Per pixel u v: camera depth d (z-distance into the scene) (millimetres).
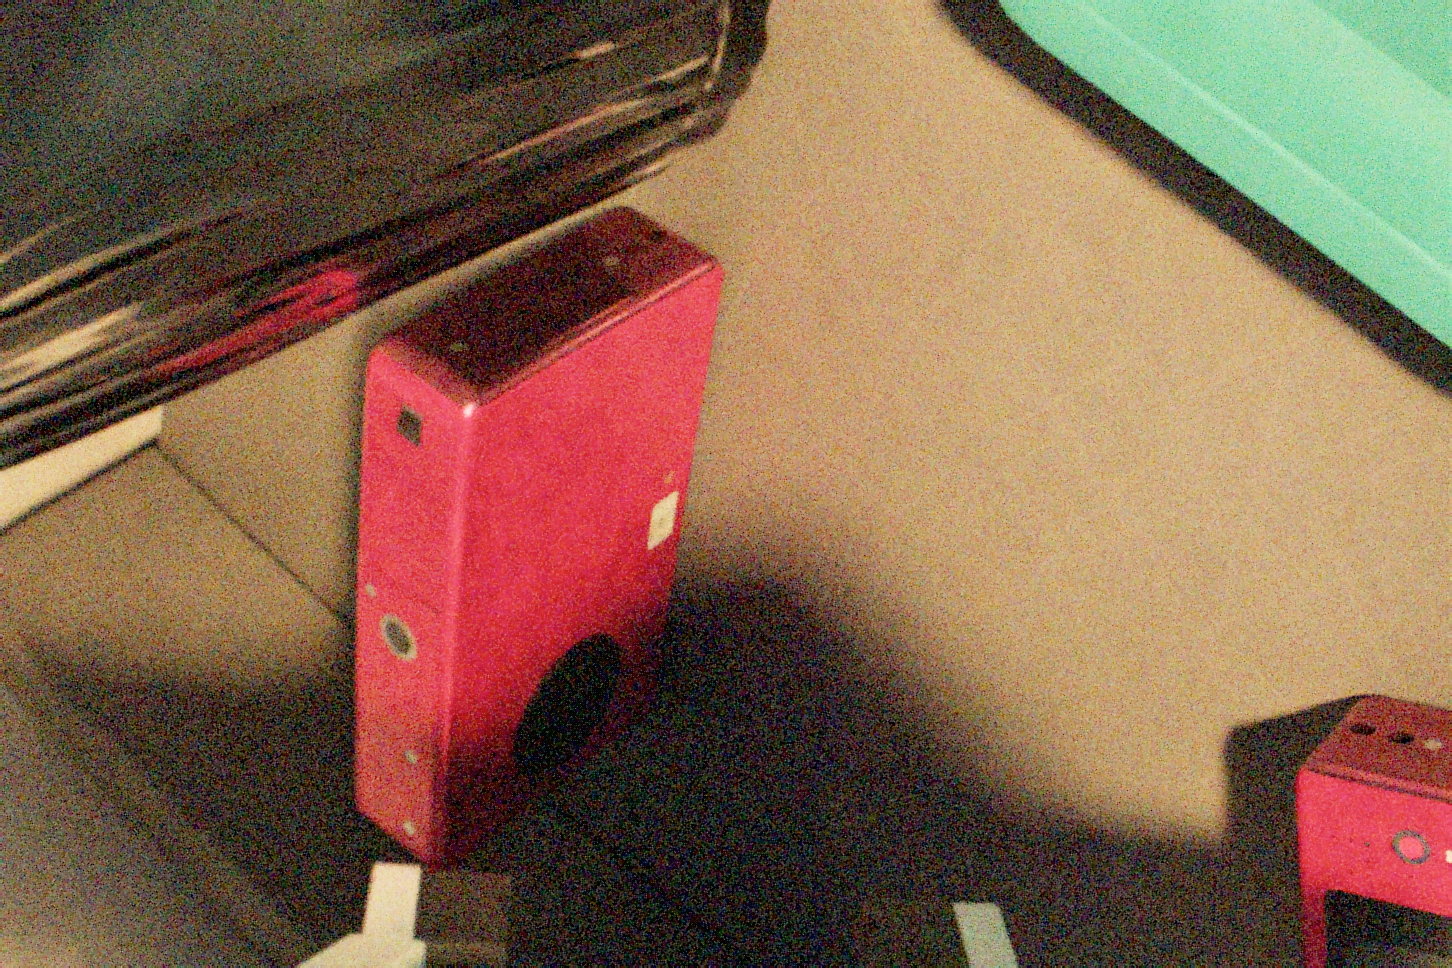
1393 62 259
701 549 357
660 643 368
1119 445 307
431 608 305
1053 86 287
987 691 340
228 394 407
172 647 395
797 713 363
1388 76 259
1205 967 343
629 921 394
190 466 425
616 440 321
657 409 327
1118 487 310
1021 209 298
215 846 369
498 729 332
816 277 320
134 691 384
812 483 339
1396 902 291
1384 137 259
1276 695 313
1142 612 318
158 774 374
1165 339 296
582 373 303
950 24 290
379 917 208
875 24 296
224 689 393
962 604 334
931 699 346
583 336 300
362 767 334
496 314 297
